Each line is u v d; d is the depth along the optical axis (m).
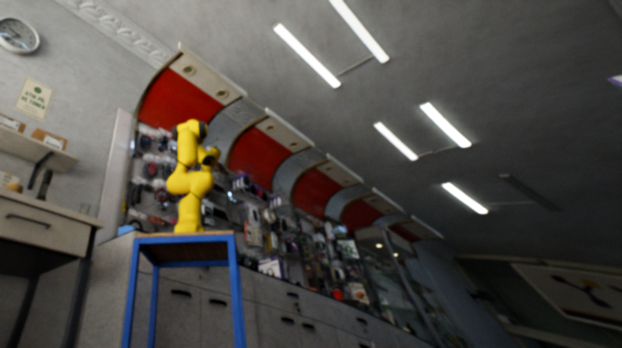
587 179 5.034
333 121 4.324
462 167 5.034
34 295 1.779
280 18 3.161
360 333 2.945
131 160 2.594
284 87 3.872
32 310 1.746
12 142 1.927
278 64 3.603
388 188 5.646
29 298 1.695
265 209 3.637
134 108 2.966
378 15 3.111
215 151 2.305
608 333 7.545
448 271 7.084
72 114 2.475
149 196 2.594
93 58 2.901
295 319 2.443
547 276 6.968
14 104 2.193
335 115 4.230
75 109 2.514
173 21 3.224
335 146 4.757
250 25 3.231
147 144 2.737
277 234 3.395
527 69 3.630
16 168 2.013
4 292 1.700
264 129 3.509
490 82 3.751
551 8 3.158
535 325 7.739
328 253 3.890
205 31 3.301
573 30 3.331
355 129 4.438
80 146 2.394
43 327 1.748
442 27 3.217
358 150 4.814
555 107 4.040
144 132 2.783
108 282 1.803
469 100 3.961
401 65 3.567
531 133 4.381
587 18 3.257
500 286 8.099
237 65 3.632
